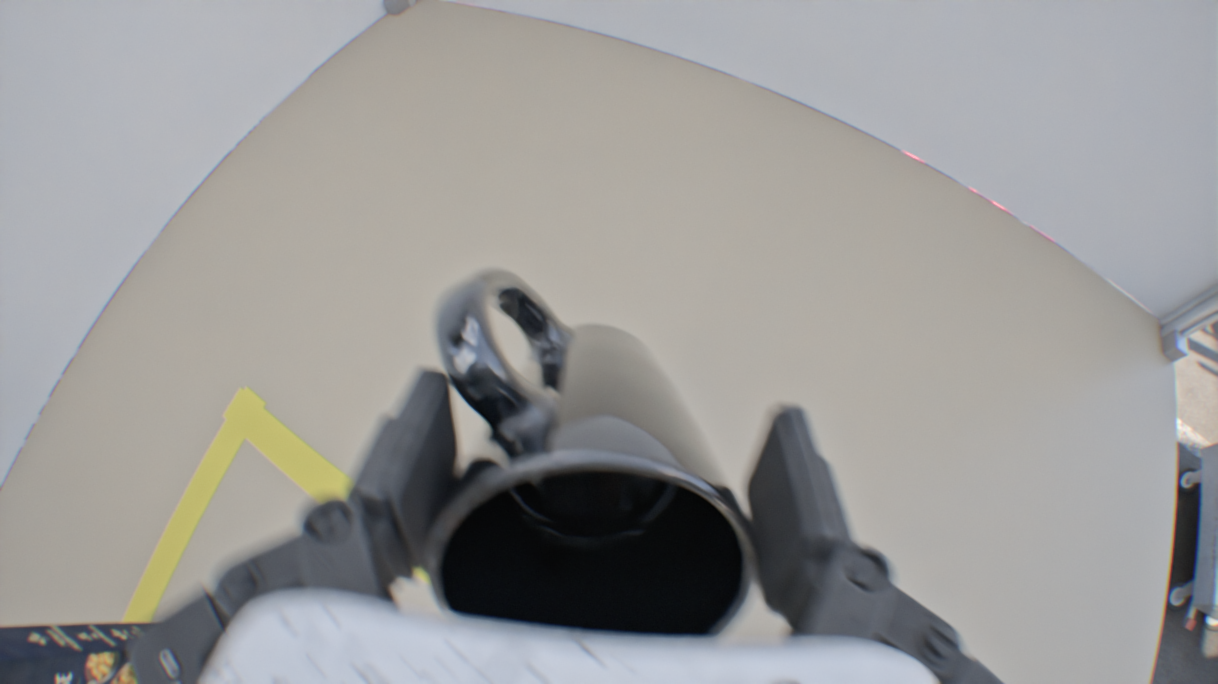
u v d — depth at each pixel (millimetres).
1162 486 369
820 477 97
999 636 320
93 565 303
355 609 53
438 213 472
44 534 305
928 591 340
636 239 464
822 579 85
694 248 462
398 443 92
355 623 51
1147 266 426
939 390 412
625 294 440
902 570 348
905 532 361
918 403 407
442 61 577
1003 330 441
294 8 490
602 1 555
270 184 491
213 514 341
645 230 468
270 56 500
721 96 554
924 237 483
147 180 418
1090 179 404
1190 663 856
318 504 80
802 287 450
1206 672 833
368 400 393
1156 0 230
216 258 448
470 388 104
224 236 460
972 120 447
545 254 454
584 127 523
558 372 143
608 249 458
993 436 395
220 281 436
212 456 362
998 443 392
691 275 450
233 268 443
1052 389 416
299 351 408
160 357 398
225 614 64
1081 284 474
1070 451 388
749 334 429
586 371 142
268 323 418
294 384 395
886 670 52
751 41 517
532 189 485
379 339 416
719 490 104
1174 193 341
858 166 519
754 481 124
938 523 363
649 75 566
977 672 69
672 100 547
